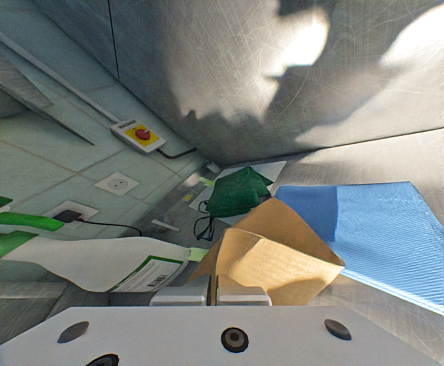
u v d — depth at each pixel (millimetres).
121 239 166
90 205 349
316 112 214
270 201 167
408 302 81
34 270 291
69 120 318
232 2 151
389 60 138
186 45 213
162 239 321
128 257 151
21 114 273
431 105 153
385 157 171
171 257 187
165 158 478
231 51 193
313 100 201
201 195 415
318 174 212
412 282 83
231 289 58
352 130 214
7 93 226
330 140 246
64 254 128
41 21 285
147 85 335
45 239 129
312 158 256
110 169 374
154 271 171
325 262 91
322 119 220
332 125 221
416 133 181
